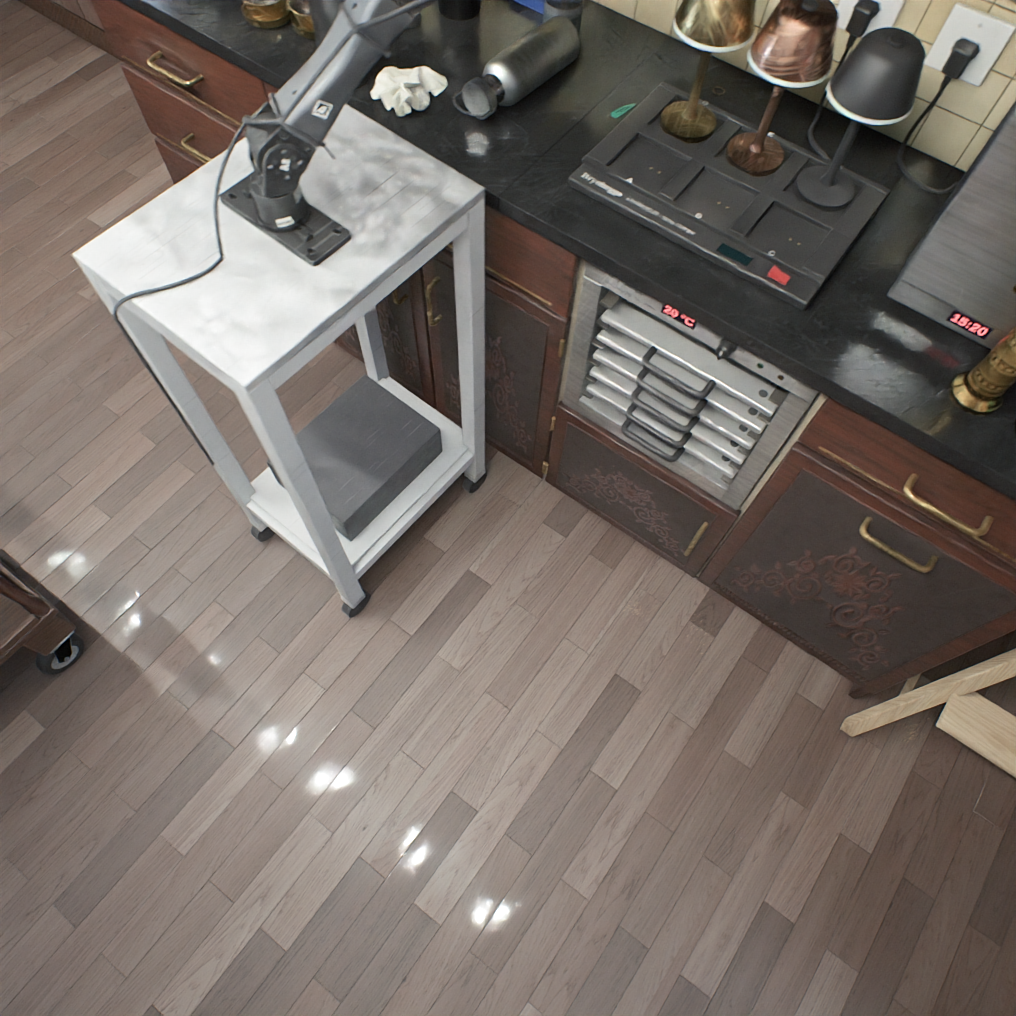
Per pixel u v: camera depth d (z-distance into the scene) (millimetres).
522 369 1496
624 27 1338
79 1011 1422
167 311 980
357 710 1680
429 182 1097
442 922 1503
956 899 1546
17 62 2617
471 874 1542
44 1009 1422
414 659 1734
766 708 1707
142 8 1351
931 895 1548
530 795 1612
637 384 1270
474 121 1217
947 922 1527
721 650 1763
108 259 1015
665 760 1651
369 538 1627
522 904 1521
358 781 1615
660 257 1099
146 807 1581
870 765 1658
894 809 1619
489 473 1954
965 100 1123
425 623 1773
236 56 1286
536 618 1785
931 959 1497
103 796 1588
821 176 1126
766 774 1644
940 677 1749
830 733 1686
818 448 1146
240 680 1703
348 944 1482
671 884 1544
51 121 2491
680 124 1174
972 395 981
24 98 2537
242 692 1691
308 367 2085
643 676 1731
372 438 1620
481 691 1706
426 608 1789
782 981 1474
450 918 1506
